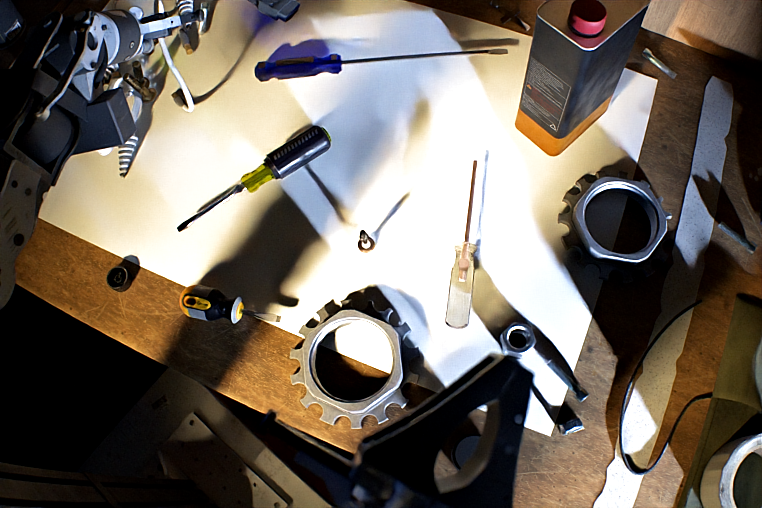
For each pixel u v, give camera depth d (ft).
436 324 2.039
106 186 2.322
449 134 2.291
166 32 1.926
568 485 1.829
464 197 2.195
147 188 2.303
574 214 2.072
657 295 2.025
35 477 1.514
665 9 2.282
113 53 1.723
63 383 4.606
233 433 2.881
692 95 2.303
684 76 2.338
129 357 4.653
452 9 2.522
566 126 2.037
